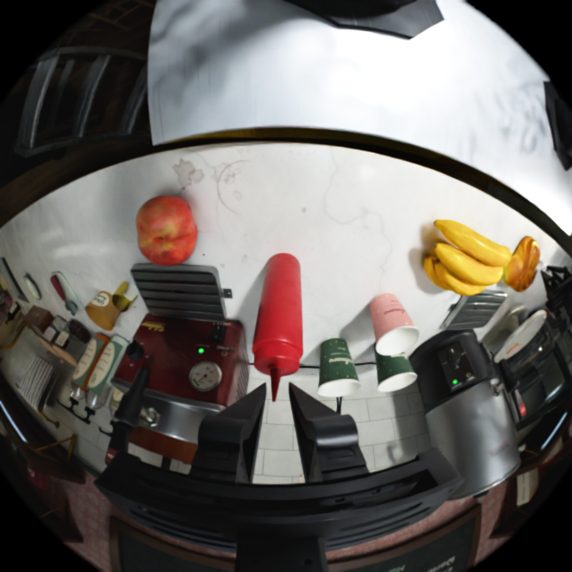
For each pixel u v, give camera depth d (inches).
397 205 9.61
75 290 15.13
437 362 15.51
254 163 8.71
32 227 9.56
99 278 13.83
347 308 14.85
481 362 12.56
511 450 5.21
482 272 8.09
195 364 12.55
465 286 9.62
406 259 11.81
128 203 9.73
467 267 8.28
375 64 4.27
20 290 20.23
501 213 8.47
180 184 9.28
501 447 6.04
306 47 4.12
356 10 2.17
